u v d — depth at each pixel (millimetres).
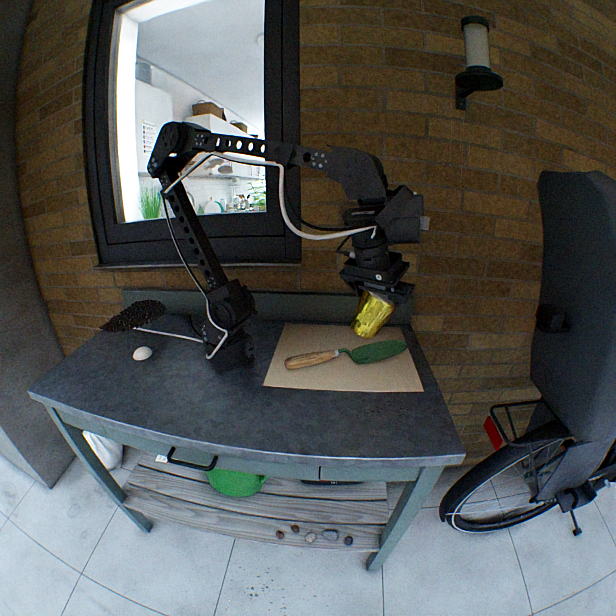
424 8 472
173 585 665
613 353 314
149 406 516
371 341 761
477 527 805
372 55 562
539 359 558
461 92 569
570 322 425
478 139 621
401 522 555
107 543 754
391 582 712
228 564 786
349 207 750
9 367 799
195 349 727
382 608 620
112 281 926
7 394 770
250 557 823
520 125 578
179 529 898
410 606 610
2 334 773
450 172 674
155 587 639
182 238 870
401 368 643
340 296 838
